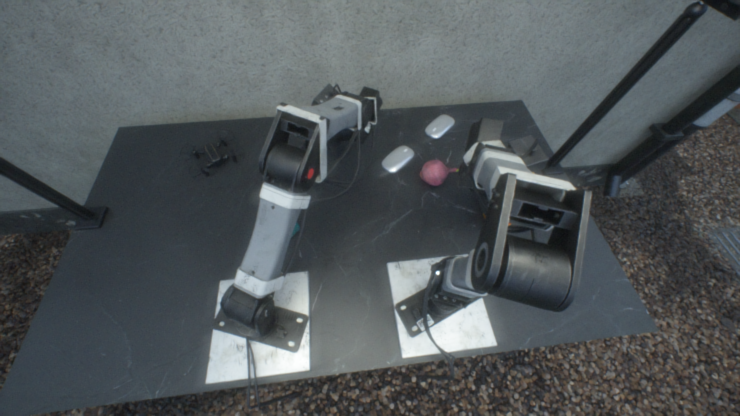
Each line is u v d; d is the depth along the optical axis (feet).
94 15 2.416
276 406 3.926
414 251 2.339
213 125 3.034
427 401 3.982
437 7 2.651
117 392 1.818
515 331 2.040
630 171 5.565
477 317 2.029
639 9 2.869
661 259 5.095
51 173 3.980
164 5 2.408
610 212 5.601
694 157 6.348
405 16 2.689
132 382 1.847
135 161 2.770
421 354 1.903
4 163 1.806
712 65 3.581
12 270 4.814
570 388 4.074
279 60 2.927
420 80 3.314
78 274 2.200
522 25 2.883
